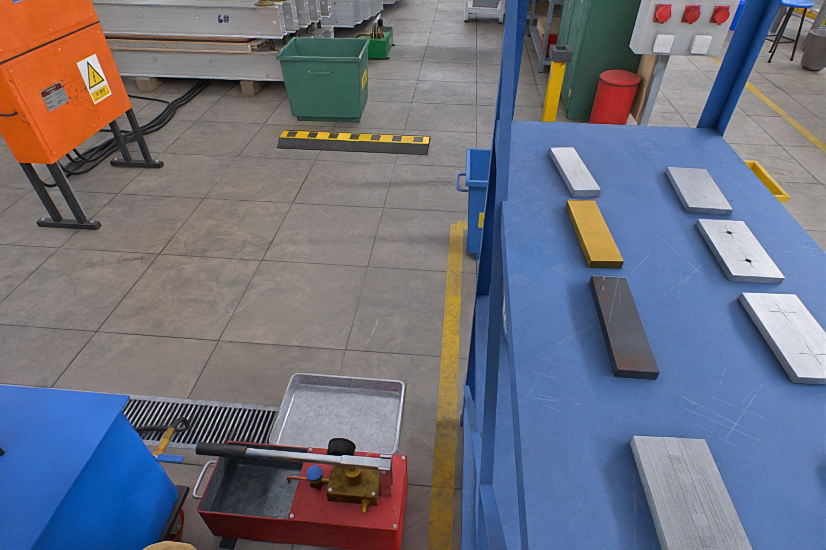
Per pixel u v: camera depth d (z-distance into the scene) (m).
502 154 0.726
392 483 1.264
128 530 1.063
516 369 0.481
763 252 0.610
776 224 0.674
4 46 1.933
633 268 0.600
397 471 1.298
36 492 0.864
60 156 2.242
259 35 3.605
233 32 3.608
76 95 2.309
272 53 3.651
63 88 2.231
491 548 0.502
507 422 0.963
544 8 5.308
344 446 1.203
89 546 0.946
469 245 2.184
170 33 3.653
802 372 0.466
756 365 0.485
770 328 0.510
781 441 0.422
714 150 0.847
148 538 1.140
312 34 4.039
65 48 2.228
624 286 0.557
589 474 0.398
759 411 0.445
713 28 2.644
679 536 0.351
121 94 2.614
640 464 0.396
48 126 2.163
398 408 1.642
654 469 0.389
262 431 1.599
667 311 0.543
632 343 0.491
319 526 1.209
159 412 1.648
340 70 3.149
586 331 0.520
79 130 2.341
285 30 3.653
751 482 0.394
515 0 0.749
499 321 0.701
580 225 0.650
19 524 0.822
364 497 1.203
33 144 2.141
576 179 0.744
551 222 0.676
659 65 2.930
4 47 1.933
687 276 0.589
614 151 0.843
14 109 2.037
